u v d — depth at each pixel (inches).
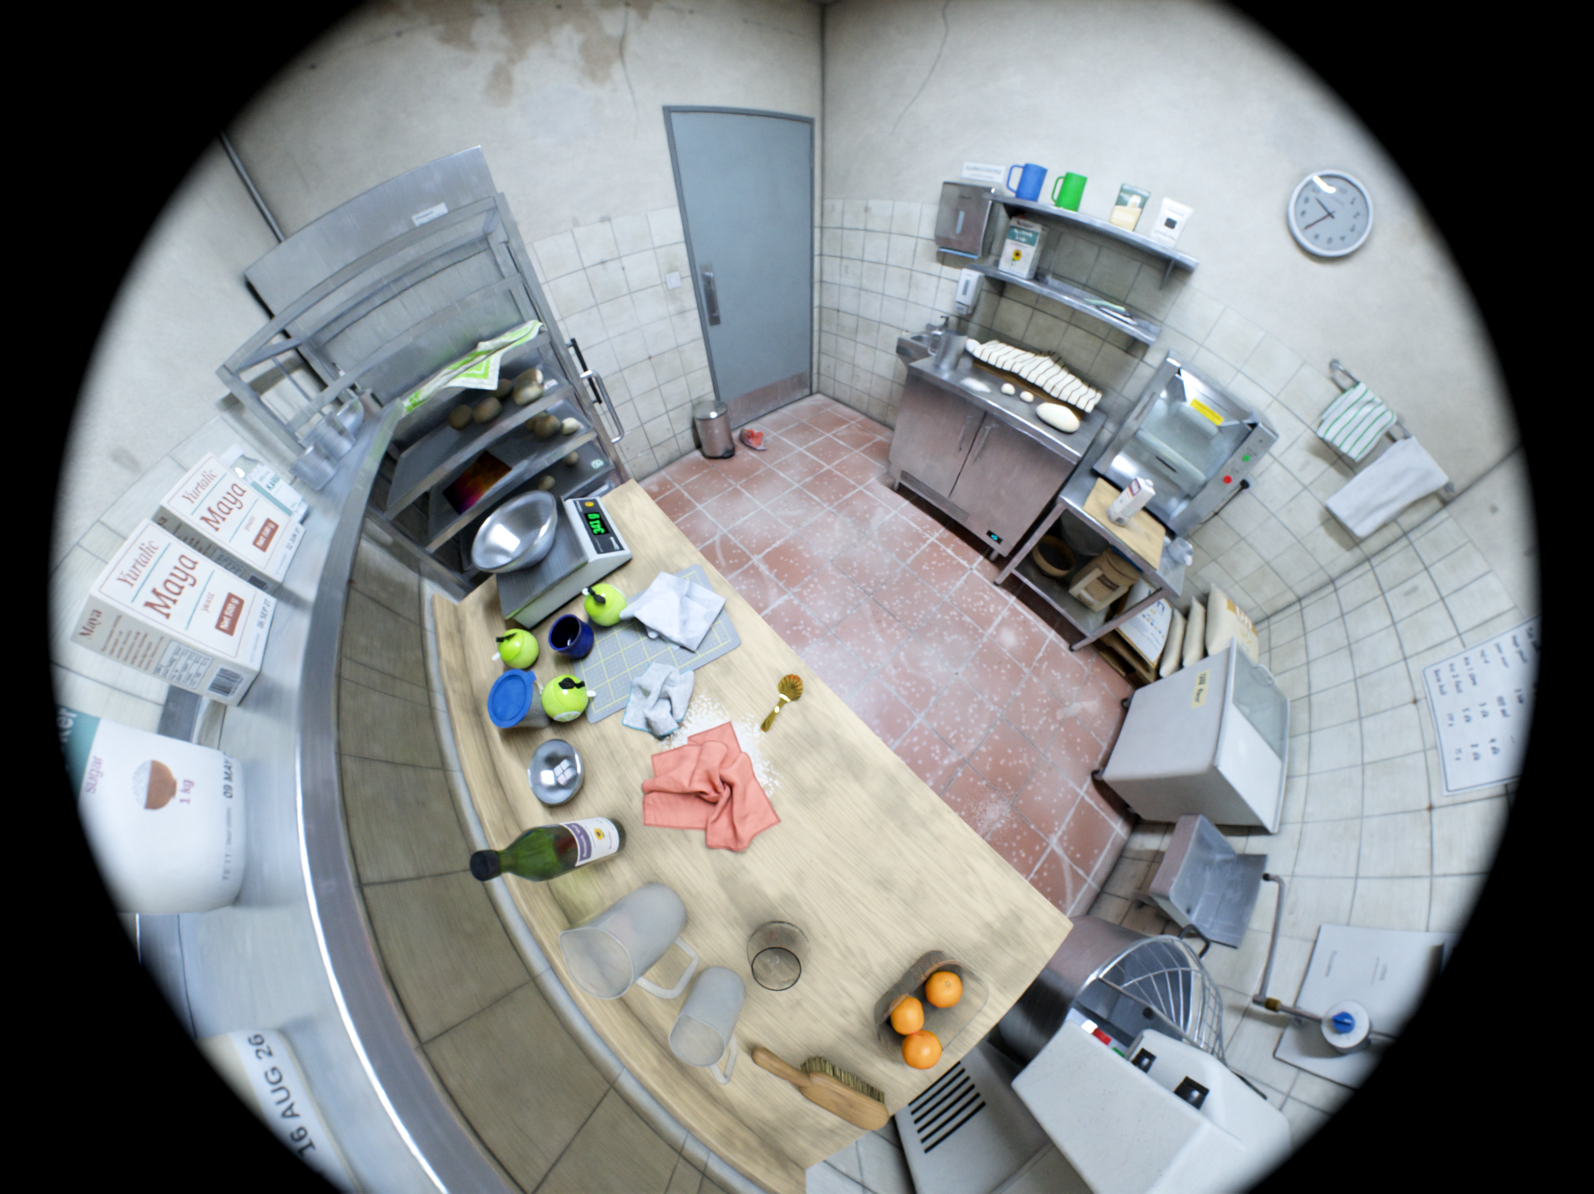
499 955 9.79
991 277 42.25
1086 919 21.40
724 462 90.00
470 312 23.65
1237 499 34.04
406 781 12.45
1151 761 34.07
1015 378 49.33
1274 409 21.84
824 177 49.82
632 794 20.18
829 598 67.25
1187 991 10.22
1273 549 30.96
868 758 21.36
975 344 54.20
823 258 69.18
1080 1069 6.25
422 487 21.32
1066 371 48.66
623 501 34.48
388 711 13.98
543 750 20.13
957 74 18.39
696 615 25.50
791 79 27.16
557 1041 7.80
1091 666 57.41
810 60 24.12
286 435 9.12
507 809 18.46
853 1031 12.07
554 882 16.59
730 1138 6.79
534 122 17.09
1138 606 41.72
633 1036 10.65
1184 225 15.46
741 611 27.22
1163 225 17.39
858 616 65.10
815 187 51.76
